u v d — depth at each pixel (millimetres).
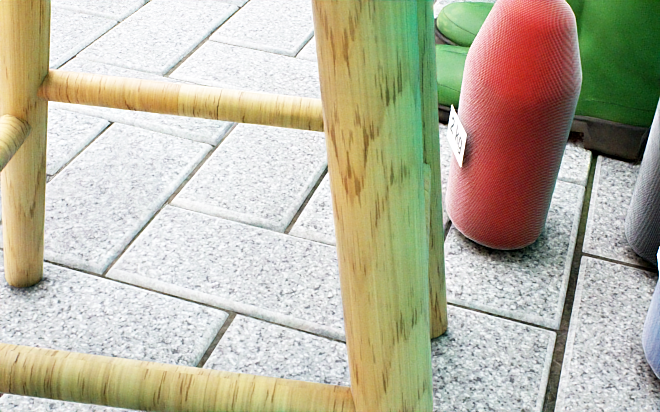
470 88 723
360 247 328
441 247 635
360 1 291
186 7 1166
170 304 701
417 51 312
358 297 337
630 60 873
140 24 1115
